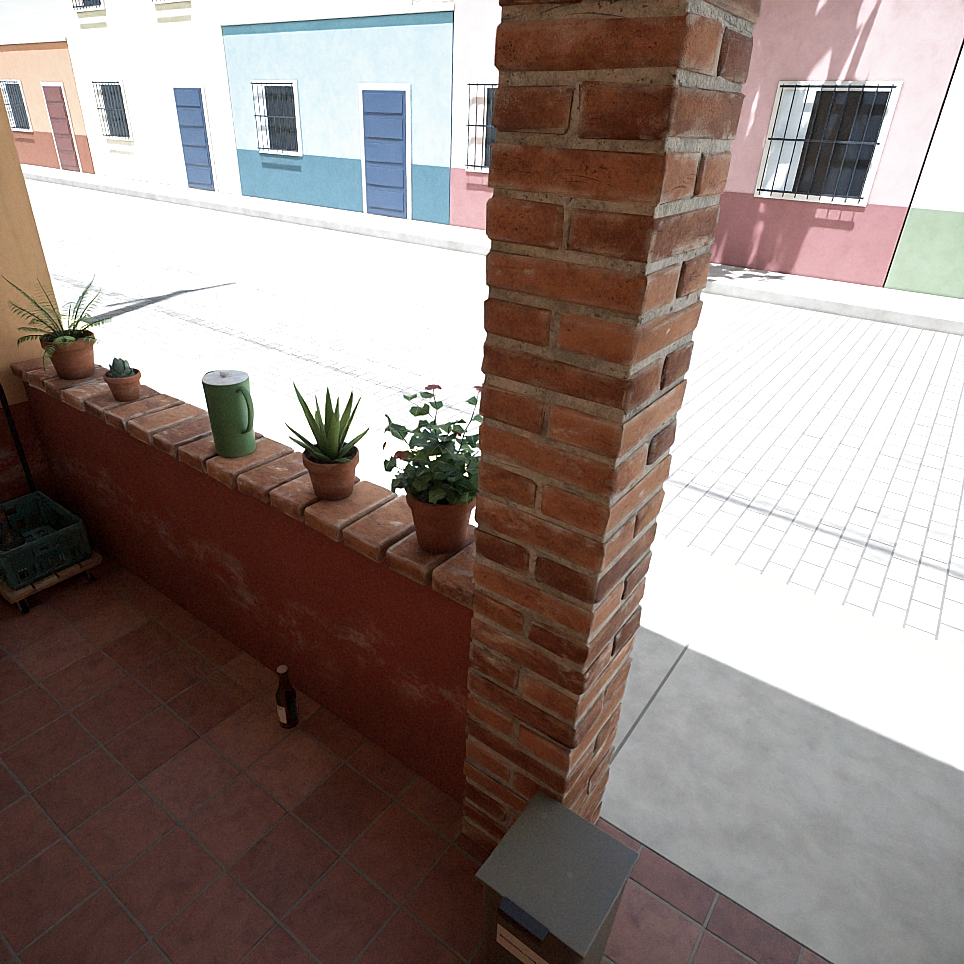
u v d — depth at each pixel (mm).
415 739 1896
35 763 1952
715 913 1644
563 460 1139
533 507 1219
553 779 1474
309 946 1549
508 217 1025
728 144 1042
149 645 2394
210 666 2314
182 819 1815
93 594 2633
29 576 2484
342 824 1817
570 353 1056
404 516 1727
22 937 1545
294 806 1861
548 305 1048
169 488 2254
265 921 1592
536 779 1518
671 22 800
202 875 1684
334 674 2041
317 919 1601
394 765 1988
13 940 1539
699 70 863
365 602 1790
